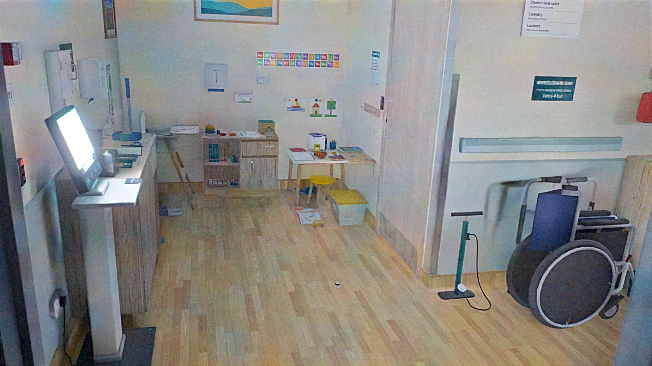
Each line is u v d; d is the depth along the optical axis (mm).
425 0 3518
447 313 3320
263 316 3191
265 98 5411
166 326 3040
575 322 3206
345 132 5548
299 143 5645
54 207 2644
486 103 3285
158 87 5130
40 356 640
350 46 5273
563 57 3316
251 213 4957
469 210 3494
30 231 2265
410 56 3794
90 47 3659
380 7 4381
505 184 3499
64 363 2670
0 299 551
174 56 5079
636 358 897
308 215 4954
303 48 5349
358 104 5066
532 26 3195
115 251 2844
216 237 4356
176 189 5475
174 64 5101
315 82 5485
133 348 2801
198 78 5194
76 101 3193
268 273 3756
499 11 3121
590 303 3185
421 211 3684
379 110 4460
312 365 2745
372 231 4641
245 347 2874
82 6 3441
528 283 3330
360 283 3667
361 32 4907
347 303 3388
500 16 3132
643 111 3486
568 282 3087
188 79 5174
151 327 3002
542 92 3354
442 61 3274
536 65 3288
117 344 2687
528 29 3195
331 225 4741
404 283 3696
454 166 3365
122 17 4869
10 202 556
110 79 4434
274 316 3197
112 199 2386
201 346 2865
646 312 889
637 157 3610
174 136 4784
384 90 4345
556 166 3553
